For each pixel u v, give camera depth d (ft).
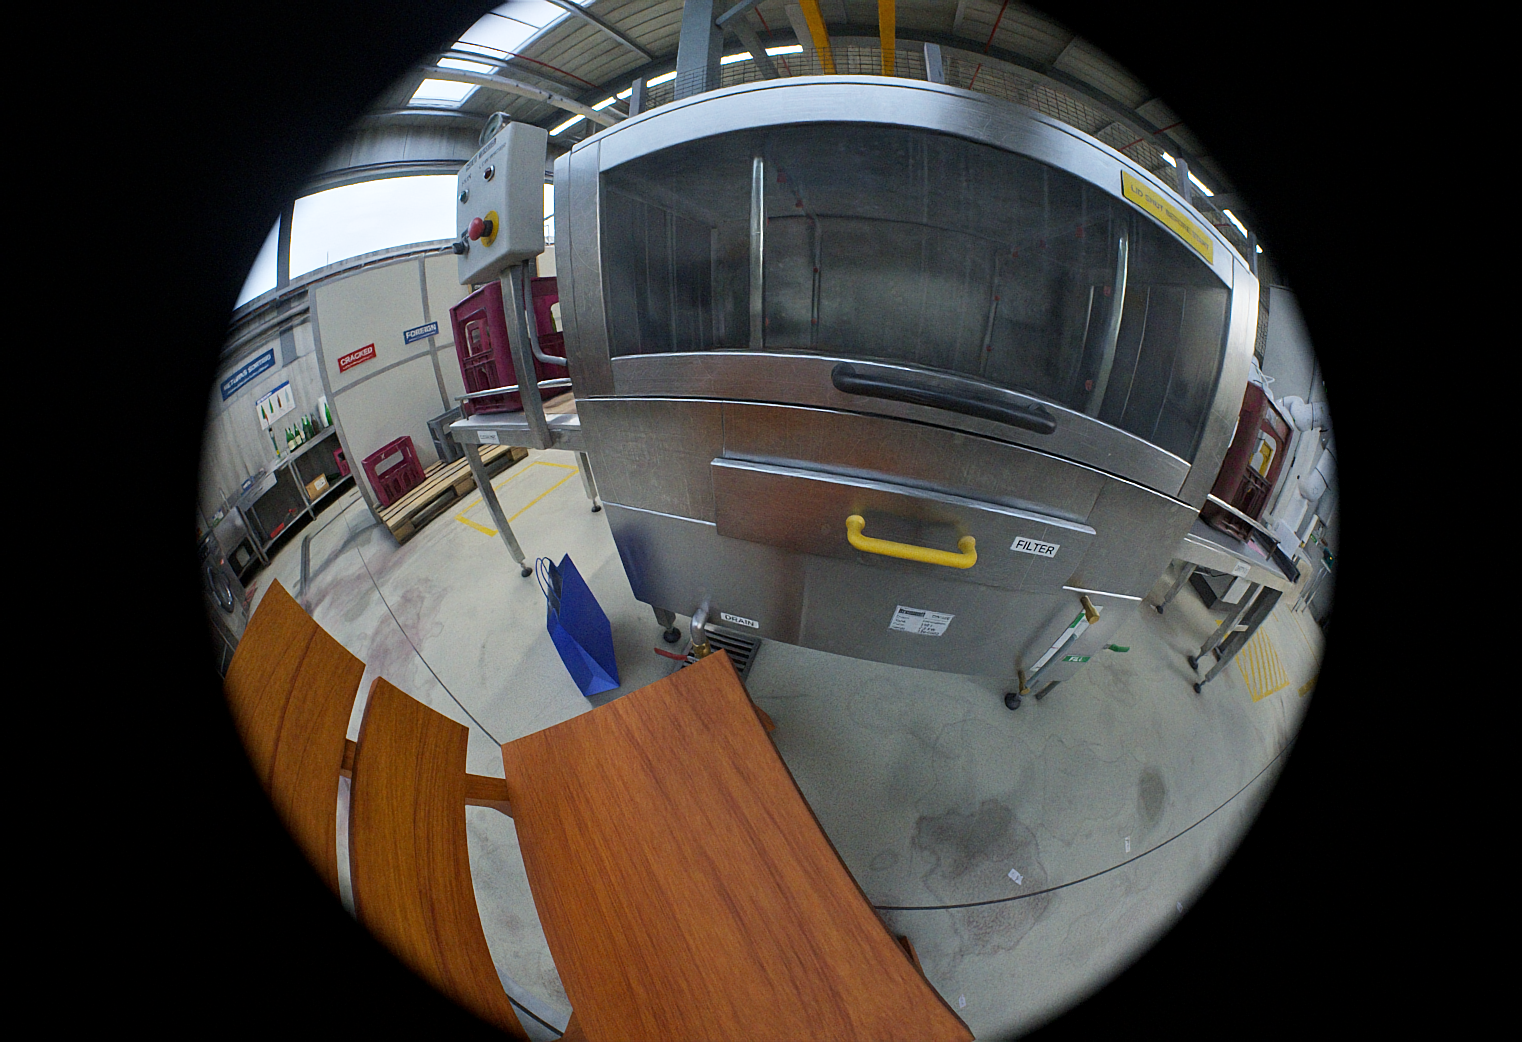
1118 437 0.814
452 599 2.961
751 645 2.877
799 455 1.361
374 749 0.391
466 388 2.186
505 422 1.994
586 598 2.527
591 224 0.940
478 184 0.671
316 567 2.641
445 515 4.561
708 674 1.353
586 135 8.216
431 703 1.813
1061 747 1.686
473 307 1.695
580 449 1.850
